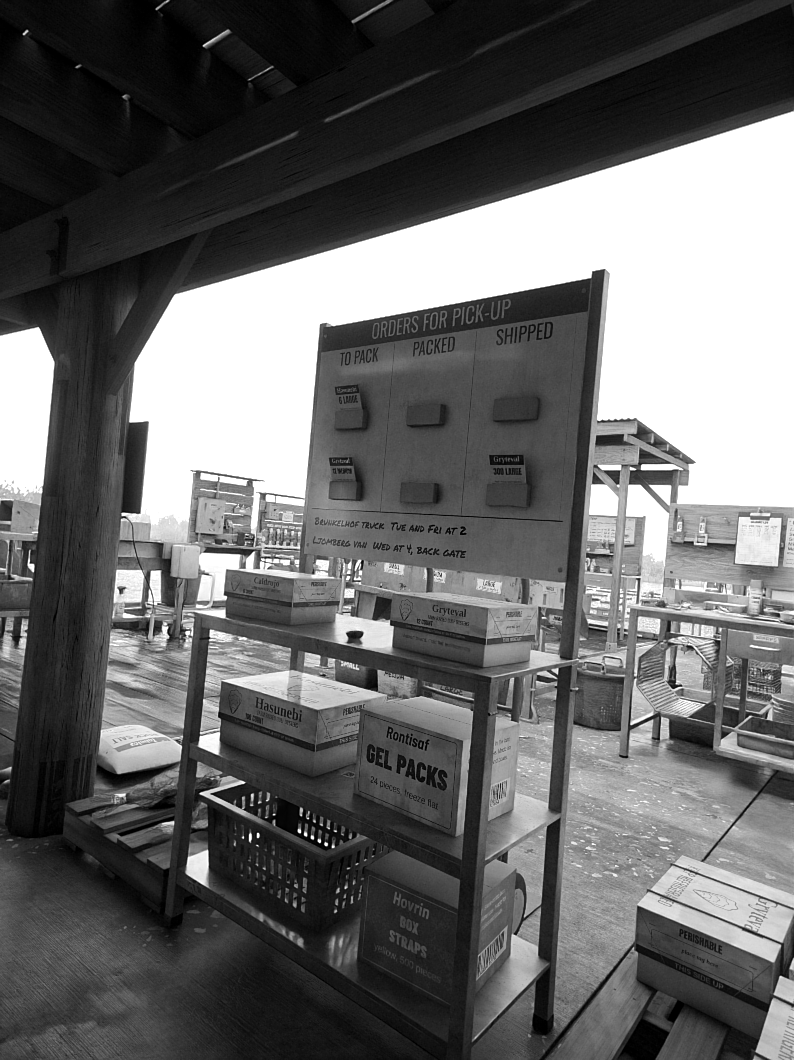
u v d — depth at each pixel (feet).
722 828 9.571
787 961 5.237
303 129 5.313
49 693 7.623
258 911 5.535
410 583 17.111
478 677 4.308
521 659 4.911
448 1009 4.588
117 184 7.050
